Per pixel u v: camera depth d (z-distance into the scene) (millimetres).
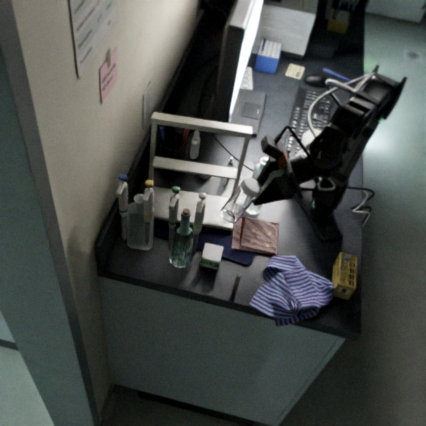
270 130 1639
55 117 755
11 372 1955
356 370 2106
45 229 798
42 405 1886
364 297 2351
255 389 1585
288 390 1531
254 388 1581
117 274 1223
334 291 1222
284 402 1614
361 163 1577
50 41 676
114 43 947
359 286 1268
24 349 1252
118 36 960
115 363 1690
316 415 1965
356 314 1213
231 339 1353
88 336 1322
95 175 1032
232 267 1267
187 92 1728
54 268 890
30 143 665
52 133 758
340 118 974
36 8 616
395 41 3972
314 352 1301
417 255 2551
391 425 1969
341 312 1212
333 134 909
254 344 1345
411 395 2058
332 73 1885
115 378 1806
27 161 675
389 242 2589
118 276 1229
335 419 1962
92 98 899
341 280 1269
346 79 1870
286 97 1768
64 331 1103
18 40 569
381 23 4146
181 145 1417
